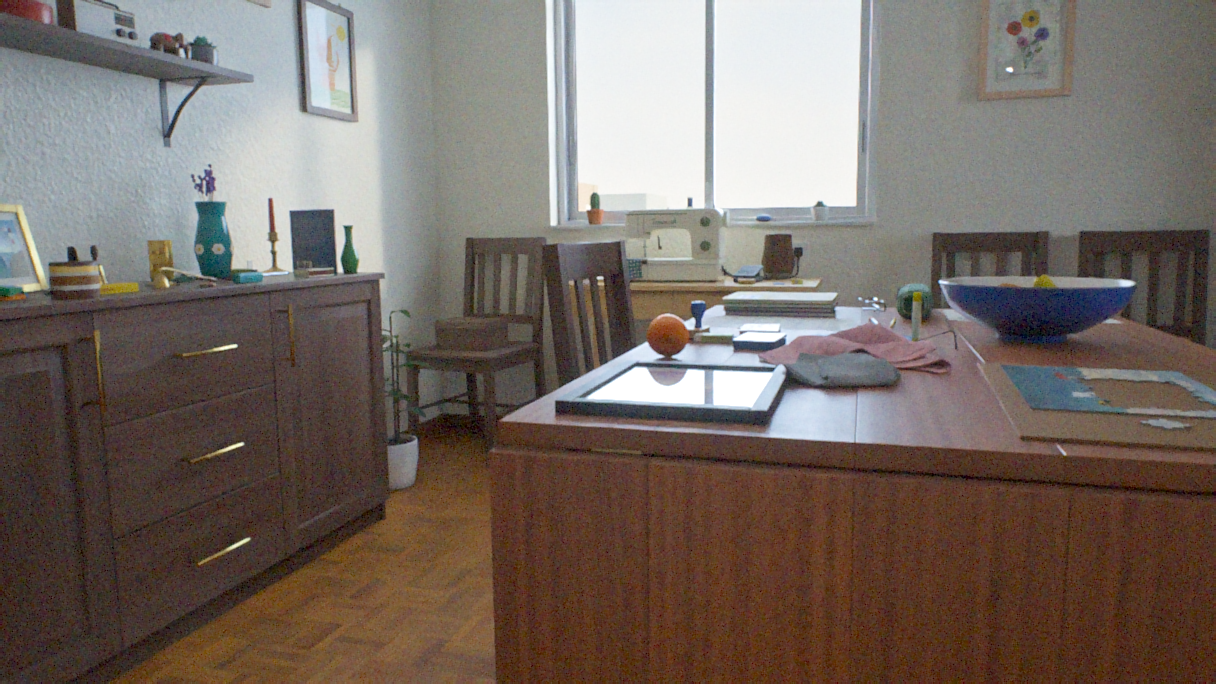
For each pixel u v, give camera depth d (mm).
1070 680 683
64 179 2114
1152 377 994
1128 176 3083
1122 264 3070
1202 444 698
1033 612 685
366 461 2629
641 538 781
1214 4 2940
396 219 3615
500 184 3832
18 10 1824
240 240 2716
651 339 1225
